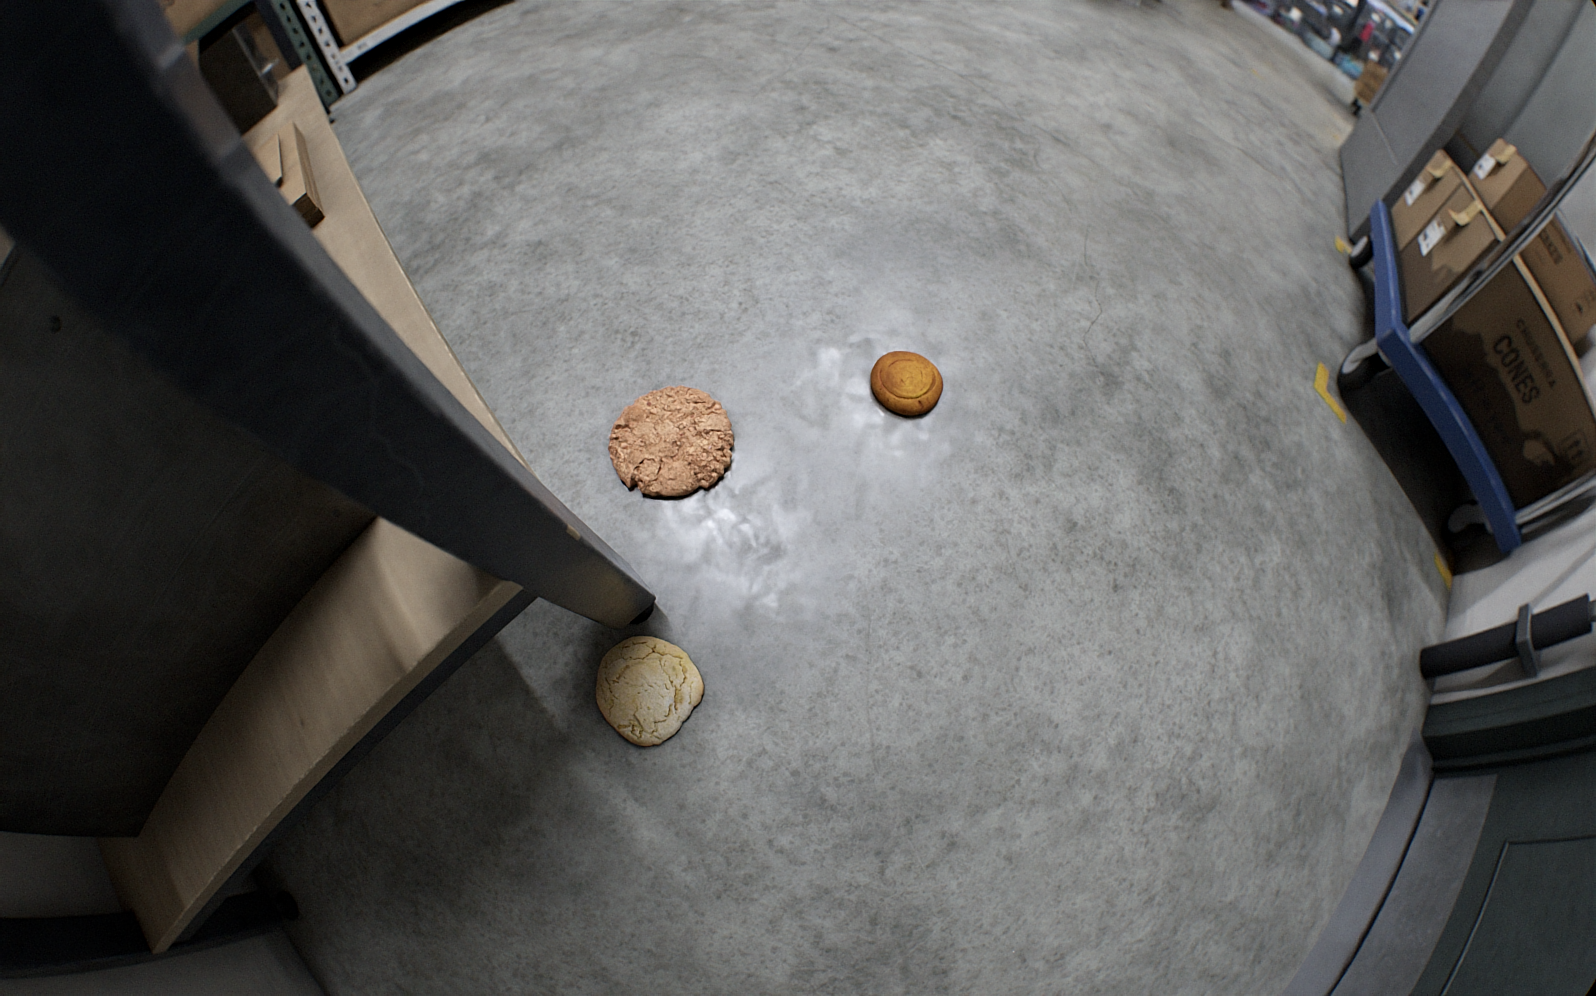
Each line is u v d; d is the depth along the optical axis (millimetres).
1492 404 261
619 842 346
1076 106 740
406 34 1129
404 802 345
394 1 833
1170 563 422
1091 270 559
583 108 714
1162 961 277
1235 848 312
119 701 113
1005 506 446
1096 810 345
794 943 315
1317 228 675
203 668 162
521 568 217
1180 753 356
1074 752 365
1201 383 500
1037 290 542
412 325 272
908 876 335
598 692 382
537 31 922
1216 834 321
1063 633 403
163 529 117
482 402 250
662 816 355
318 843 317
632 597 346
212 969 147
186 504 124
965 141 659
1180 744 359
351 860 316
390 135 759
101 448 79
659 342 512
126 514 98
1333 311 574
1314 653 377
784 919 323
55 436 59
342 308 86
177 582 132
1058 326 522
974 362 502
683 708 376
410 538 221
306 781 177
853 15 878
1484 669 246
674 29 851
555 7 1007
